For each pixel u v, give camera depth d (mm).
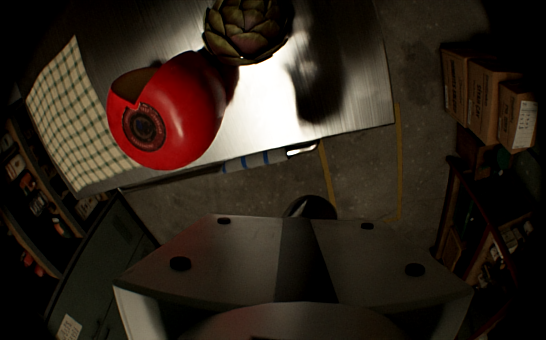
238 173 1543
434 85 1081
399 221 1672
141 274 54
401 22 923
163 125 235
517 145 608
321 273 60
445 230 1511
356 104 326
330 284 53
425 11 855
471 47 861
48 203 1112
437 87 1083
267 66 308
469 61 734
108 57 303
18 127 837
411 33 946
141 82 260
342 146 1370
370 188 1520
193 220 1843
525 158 813
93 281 1242
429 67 1029
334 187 1540
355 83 309
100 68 313
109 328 1206
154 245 1985
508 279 961
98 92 340
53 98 344
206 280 57
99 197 1567
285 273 60
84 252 1247
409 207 1586
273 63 305
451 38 901
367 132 1302
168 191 1693
